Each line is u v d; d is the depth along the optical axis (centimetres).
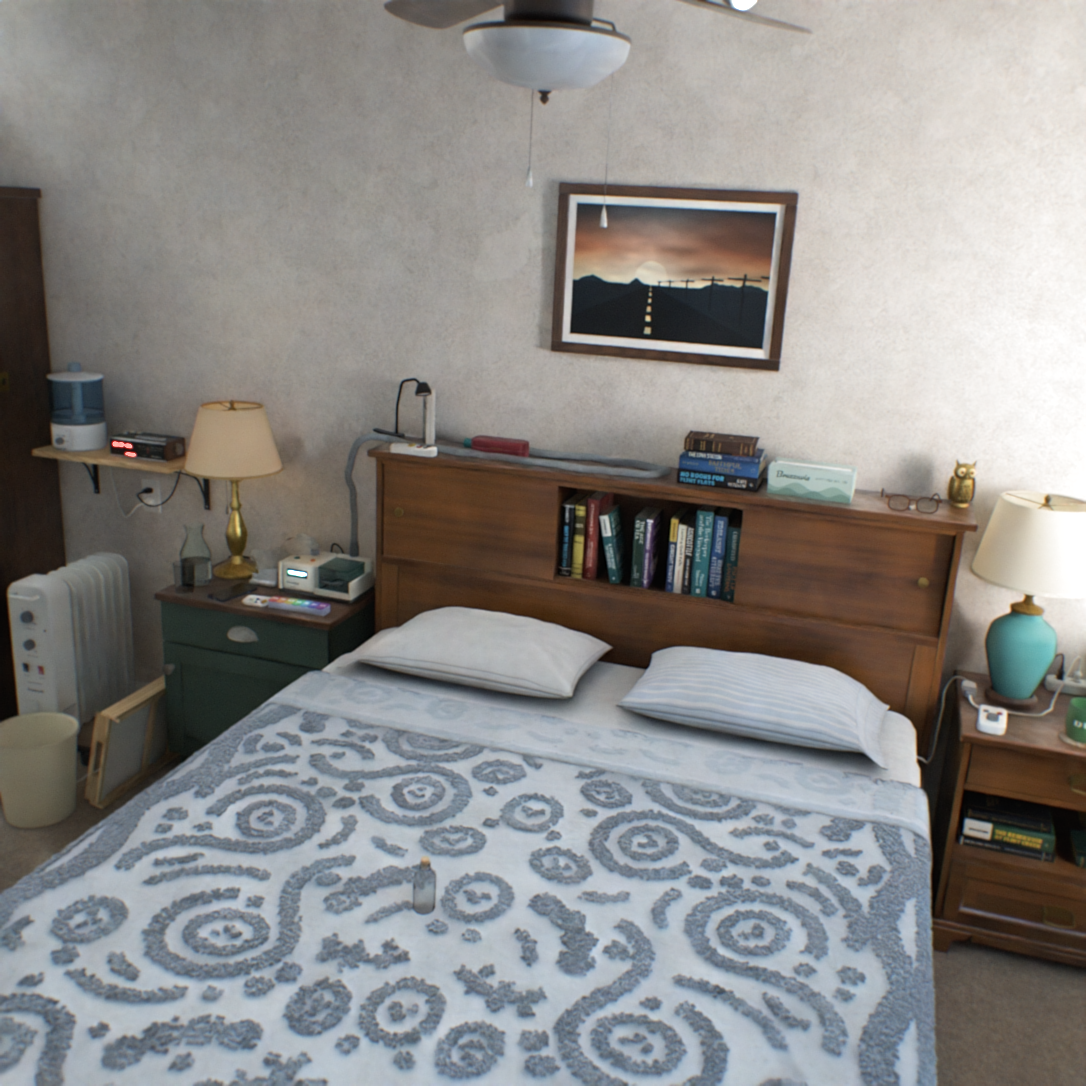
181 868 196.2
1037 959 282.1
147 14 328.2
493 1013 165.5
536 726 257.9
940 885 278.7
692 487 289.2
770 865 206.8
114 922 181.0
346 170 321.5
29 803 313.2
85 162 347.8
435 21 211.4
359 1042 157.6
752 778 238.9
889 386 290.4
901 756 254.9
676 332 302.8
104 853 198.7
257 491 359.8
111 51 335.0
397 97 311.2
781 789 234.9
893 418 292.2
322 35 313.2
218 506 366.1
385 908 187.7
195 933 178.9
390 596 324.1
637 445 315.9
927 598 278.7
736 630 294.1
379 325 331.1
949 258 277.9
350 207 324.1
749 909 193.3
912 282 282.1
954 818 273.0
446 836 210.9
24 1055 152.6
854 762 250.6
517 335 318.5
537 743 249.6
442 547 315.6
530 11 157.1
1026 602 275.3
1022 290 274.7
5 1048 153.6
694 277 297.5
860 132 276.8
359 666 288.4
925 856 214.8
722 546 295.9
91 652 356.9
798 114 280.1
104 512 381.4
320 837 209.2
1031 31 259.8
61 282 362.2
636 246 300.1
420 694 272.0
